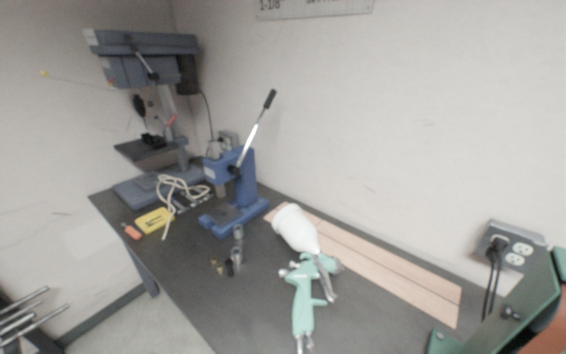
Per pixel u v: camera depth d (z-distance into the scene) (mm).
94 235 1224
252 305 658
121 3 1002
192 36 1009
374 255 823
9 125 868
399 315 640
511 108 530
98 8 951
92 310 1350
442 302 674
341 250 841
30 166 949
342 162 879
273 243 867
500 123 552
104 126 1100
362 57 687
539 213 573
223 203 1082
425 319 631
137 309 1489
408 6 573
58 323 1229
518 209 596
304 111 896
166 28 1167
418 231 795
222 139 1228
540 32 461
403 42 609
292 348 566
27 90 874
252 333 594
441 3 534
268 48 885
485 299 555
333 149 881
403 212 802
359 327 611
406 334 597
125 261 1409
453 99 591
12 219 959
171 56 988
